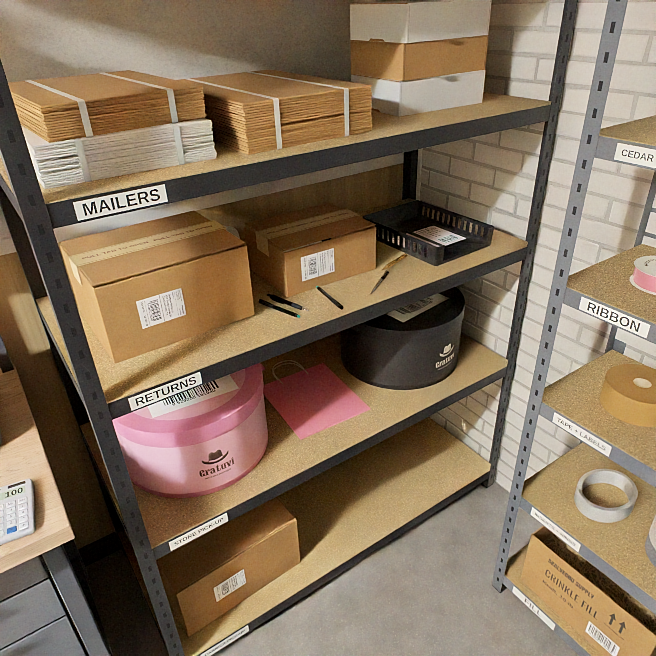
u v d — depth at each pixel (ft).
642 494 5.393
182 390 4.008
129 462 4.924
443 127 4.374
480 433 7.572
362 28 4.731
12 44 4.207
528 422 5.006
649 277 4.071
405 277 5.179
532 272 5.982
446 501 7.061
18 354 5.191
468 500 7.388
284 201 6.138
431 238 5.925
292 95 3.776
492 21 5.408
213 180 3.472
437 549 6.758
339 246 4.992
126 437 4.677
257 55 5.301
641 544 4.916
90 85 3.671
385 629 5.934
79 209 3.093
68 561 3.909
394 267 5.372
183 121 3.537
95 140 3.230
